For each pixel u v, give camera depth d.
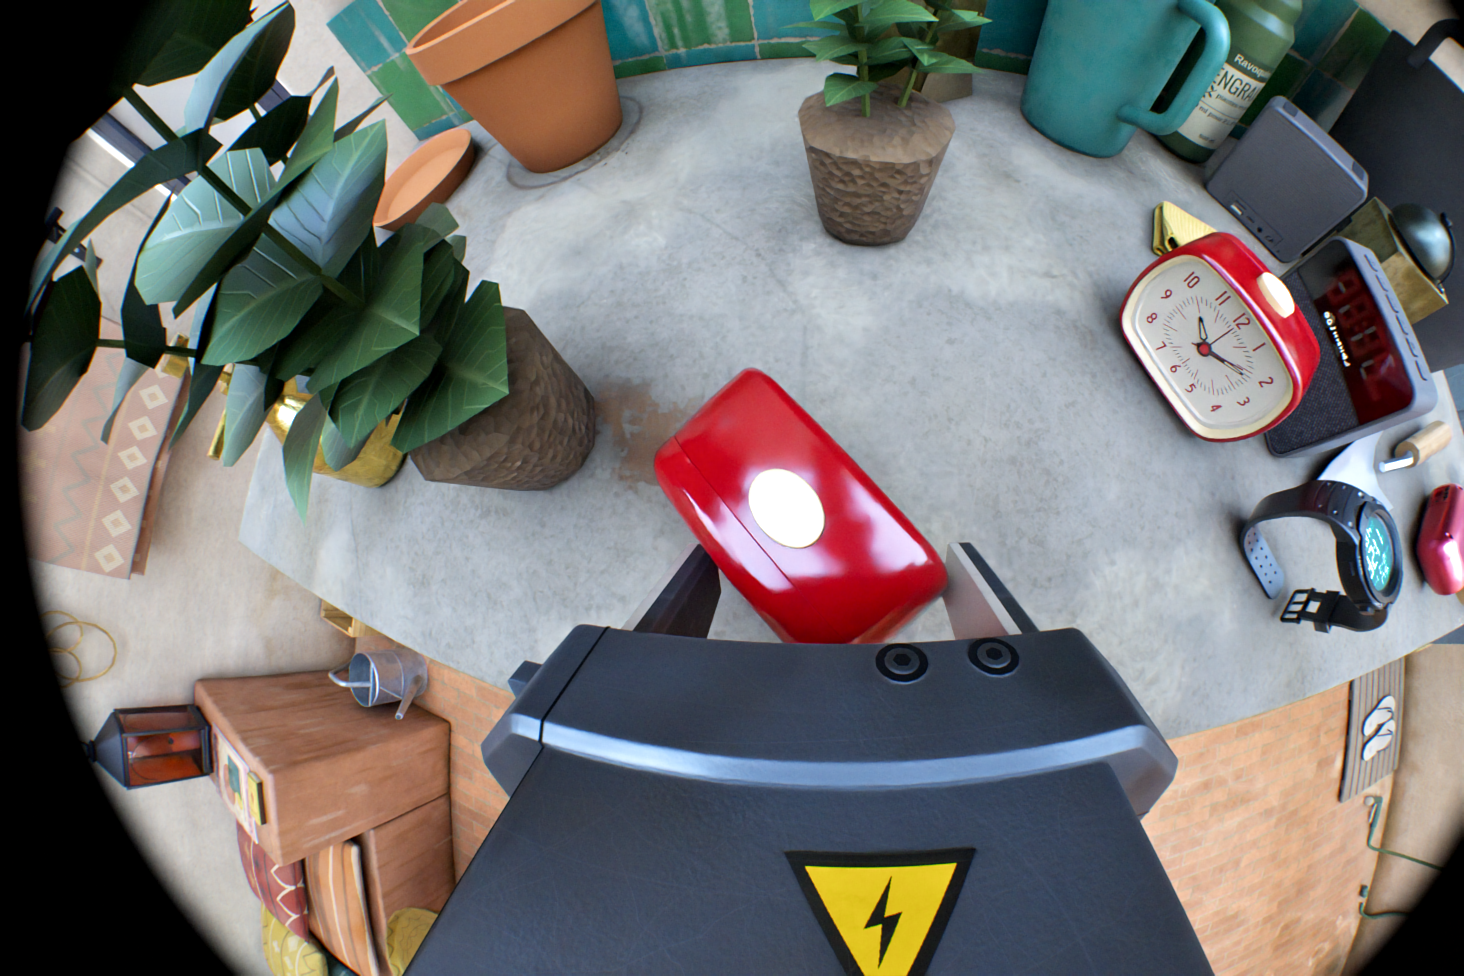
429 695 0.933
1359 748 0.536
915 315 0.220
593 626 0.065
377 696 0.757
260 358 0.062
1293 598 0.142
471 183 0.313
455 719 0.909
